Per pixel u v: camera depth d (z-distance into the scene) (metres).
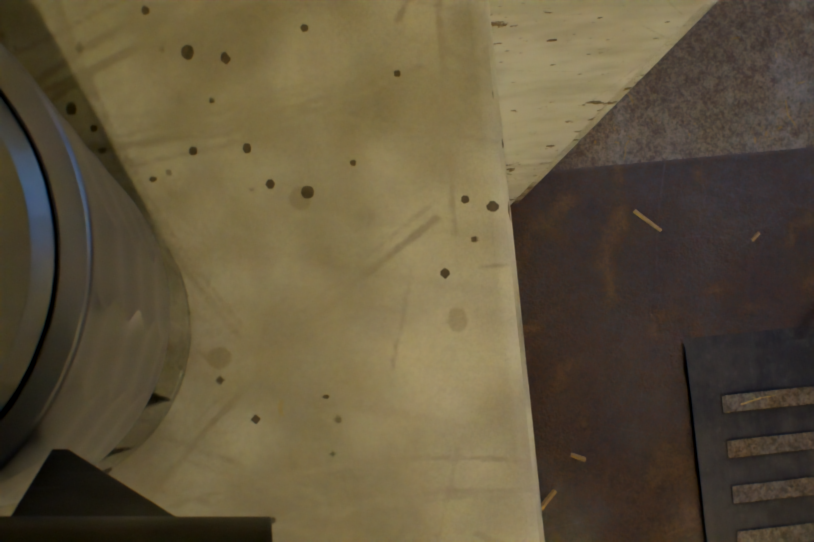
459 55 0.306
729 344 1.222
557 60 0.613
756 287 1.229
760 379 1.219
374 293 0.302
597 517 1.206
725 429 1.214
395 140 0.304
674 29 0.579
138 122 0.300
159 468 0.296
